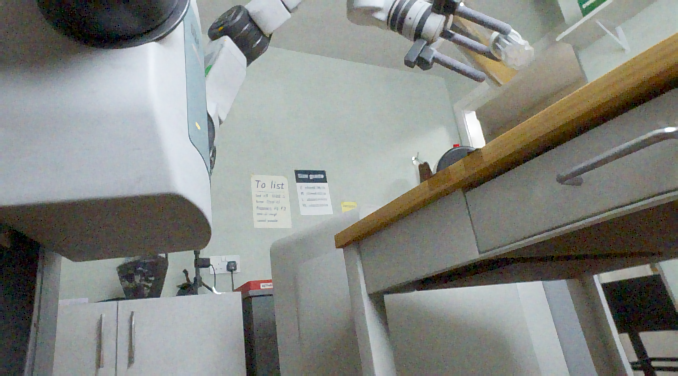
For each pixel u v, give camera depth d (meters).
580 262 0.850
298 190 2.593
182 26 0.517
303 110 2.817
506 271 0.826
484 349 1.392
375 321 0.863
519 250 0.616
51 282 0.579
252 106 2.665
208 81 0.881
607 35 2.170
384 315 0.876
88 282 1.977
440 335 1.259
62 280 1.938
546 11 2.755
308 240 1.306
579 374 1.811
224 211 2.357
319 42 2.914
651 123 0.447
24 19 0.429
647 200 0.447
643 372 3.130
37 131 0.404
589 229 0.537
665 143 0.436
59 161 0.410
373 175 2.872
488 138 4.692
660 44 0.426
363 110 3.036
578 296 1.165
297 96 2.837
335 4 2.618
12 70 0.409
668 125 0.434
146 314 1.657
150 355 1.615
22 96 0.403
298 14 2.652
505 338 1.503
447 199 0.689
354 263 0.900
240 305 1.813
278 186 2.546
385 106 3.138
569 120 0.499
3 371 0.465
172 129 0.440
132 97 0.418
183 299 1.729
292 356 1.280
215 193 2.372
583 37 2.172
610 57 2.152
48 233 0.483
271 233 2.426
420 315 1.227
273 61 2.854
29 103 0.402
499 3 2.810
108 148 0.416
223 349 1.727
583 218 0.504
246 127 2.596
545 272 0.936
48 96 0.406
